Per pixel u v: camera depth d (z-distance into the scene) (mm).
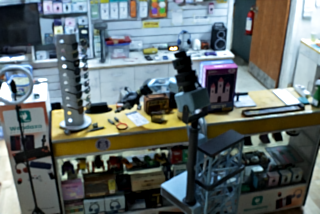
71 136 2719
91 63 4419
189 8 4661
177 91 2397
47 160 3149
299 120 3096
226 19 4836
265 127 3047
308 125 3144
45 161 3149
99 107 3004
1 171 4051
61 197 2913
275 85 5657
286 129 3100
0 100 2469
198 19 4752
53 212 3415
